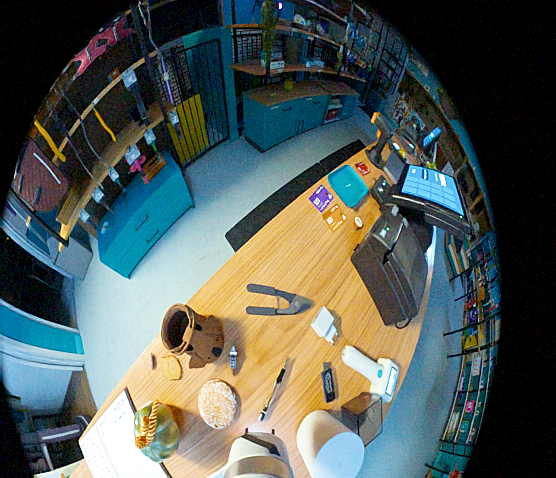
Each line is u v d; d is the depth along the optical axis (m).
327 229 0.397
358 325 0.346
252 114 1.319
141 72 0.488
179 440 0.286
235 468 0.112
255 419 0.316
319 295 0.363
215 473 0.277
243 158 1.650
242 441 0.159
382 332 0.338
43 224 0.292
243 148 1.691
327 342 0.342
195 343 0.297
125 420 0.299
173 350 0.273
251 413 0.319
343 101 1.511
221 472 0.276
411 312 0.228
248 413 0.319
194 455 0.299
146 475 0.268
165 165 1.088
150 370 0.339
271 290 0.360
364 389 0.314
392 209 0.262
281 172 1.592
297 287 0.368
